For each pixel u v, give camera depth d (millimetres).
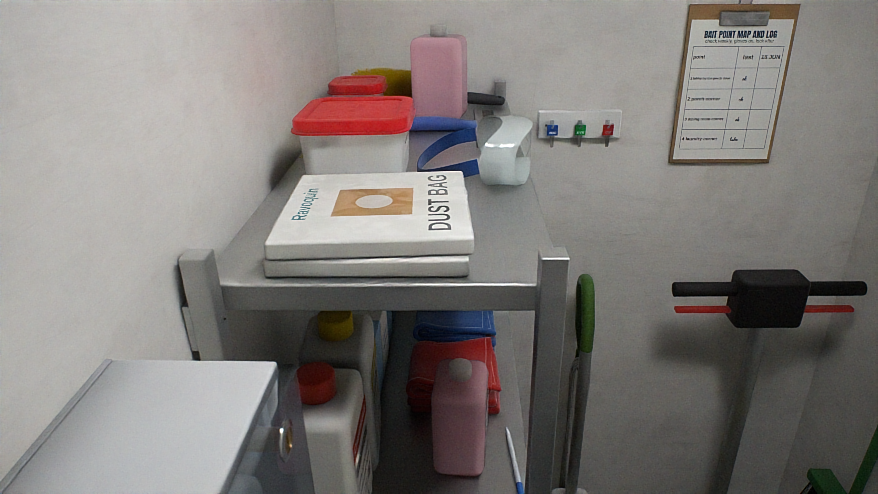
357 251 587
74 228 415
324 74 1187
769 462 1756
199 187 618
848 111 1323
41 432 379
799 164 1378
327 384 708
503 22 1273
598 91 1327
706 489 1808
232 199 708
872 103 1314
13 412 355
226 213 690
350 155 797
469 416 830
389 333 1192
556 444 1752
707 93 1309
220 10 671
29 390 369
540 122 1344
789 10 1232
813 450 1618
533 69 1312
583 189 1423
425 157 907
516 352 1622
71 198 412
